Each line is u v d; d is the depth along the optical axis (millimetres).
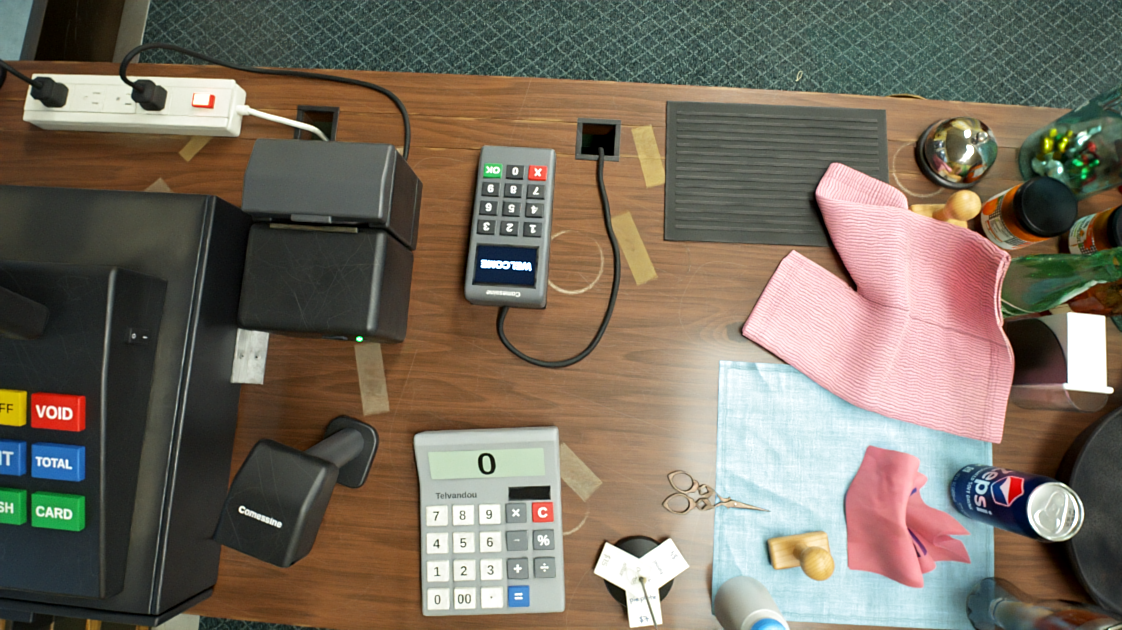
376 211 591
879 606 652
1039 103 1721
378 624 663
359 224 677
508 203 683
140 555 579
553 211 727
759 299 702
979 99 1727
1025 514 552
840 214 683
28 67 774
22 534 546
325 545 677
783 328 692
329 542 677
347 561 674
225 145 750
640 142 737
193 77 765
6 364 541
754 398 689
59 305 542
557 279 715
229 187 742
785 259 705
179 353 607
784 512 669
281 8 1823
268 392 704
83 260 624
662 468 681
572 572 667
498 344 706
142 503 586
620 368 698
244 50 1805
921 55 1751
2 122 764
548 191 690
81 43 1682
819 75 1749
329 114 763
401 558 673
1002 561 656
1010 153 724
